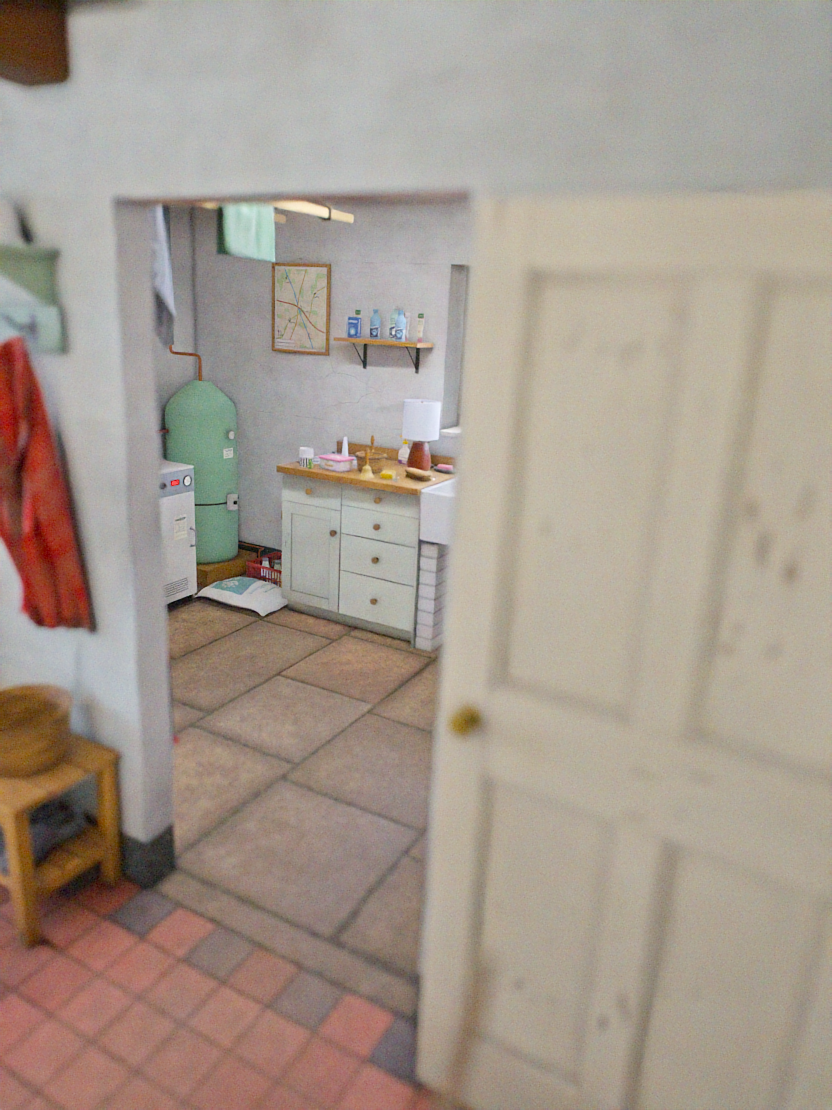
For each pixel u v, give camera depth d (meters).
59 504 2.129
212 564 5.185
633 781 1.429
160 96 1.768
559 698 1.473
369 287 4.632
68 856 2.327
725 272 1.171
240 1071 1.891
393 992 2.137
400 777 3.131
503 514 1.443
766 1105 1.451
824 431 1.163
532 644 1.487
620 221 1.230
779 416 1.189
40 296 2.013
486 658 1.530
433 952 1.770
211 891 2.468
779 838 1.317
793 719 1.276
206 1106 1.804
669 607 1.326
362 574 4.408
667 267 1.210
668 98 1.290
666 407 1.269
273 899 2.448
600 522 1.367
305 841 2.723
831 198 1.085
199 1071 1.886
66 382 2.123
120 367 2.016
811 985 1.348
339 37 1.536
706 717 1.348
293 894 2.473
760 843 1.335
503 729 1.546
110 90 1.832
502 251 1.336
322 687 3.848
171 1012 2.039
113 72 1.817
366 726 3.503
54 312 2.050
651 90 1.300
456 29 1.425
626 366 1.286
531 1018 1.686
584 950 1.579
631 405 1.296
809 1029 1.364
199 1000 2.078
